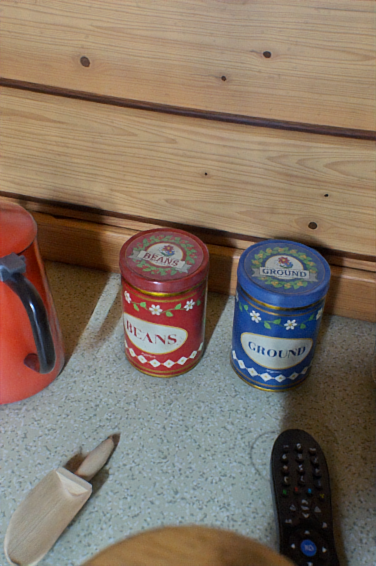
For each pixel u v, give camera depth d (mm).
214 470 560
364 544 513
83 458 565
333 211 674
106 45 631
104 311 726
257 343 602
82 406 612
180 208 723
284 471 531
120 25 616
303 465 536
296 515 505
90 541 505
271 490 534
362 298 707
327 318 729
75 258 785
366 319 723
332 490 549
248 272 585
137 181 717
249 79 613
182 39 608
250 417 608
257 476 557
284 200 681
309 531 492
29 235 546
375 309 711
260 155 657
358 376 658
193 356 646
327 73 591
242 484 550
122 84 651
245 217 707
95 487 543
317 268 594
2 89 699
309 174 656
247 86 617
